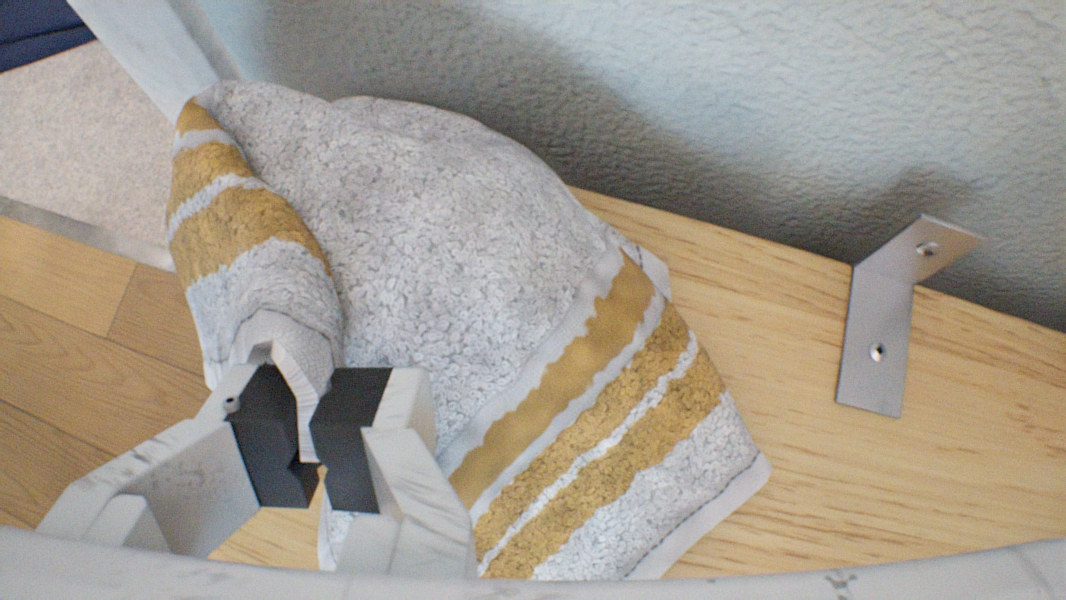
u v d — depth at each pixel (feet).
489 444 0.483
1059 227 0.573
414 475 0.250
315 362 0.311
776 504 0.608
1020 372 0.649
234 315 0.392
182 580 0.171
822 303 0.673
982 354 0.656
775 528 0.601
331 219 0.454
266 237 0.398
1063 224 0.566
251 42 0.703
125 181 3.619
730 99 0.579
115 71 3.883
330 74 0.732
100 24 0.644
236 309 0.381
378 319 0.441
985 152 0.518
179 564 0.178
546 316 0.483
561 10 0.531
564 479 0.542
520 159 0.575
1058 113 0.437
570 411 0.517
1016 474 0.613
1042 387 0.643
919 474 0.616
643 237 0.694
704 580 0.177
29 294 3.388
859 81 0.498
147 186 3.607
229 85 0.506
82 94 3.831
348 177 0.464
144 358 3.283
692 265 0.685
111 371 3.256
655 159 0.718
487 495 0.502
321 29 0.647
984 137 0.501
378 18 0.607
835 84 0.512
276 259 0.384
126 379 3.245
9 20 3.953
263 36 0.685
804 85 0.527
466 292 0.451
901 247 0.606
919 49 0.441
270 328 0.315
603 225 0.671
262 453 0.293
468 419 0.465
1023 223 0.592
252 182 0.426
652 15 0.506
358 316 0.441
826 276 0.683
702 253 0.689
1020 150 0.496
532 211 0.515
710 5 0.476
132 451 0.259
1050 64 0.397
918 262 0.622
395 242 0.451
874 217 0.687
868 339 0.654
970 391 0.643
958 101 0.474
